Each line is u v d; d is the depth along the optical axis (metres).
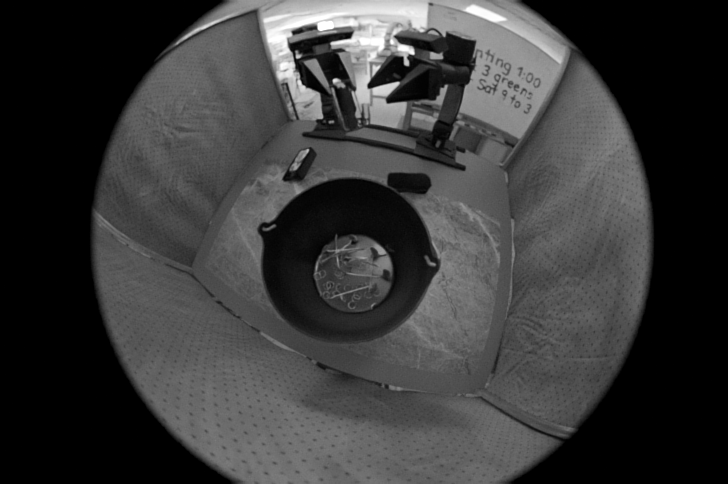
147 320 0.094
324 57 0.203
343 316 0.418
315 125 0.810
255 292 0.487
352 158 0.695
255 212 0.600
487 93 0.753
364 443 0.136
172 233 0.386
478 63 0.573
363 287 0.475
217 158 0.518
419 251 0.358
